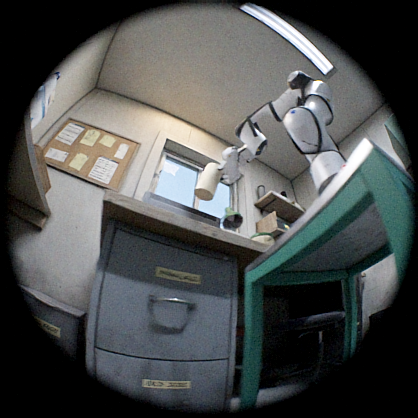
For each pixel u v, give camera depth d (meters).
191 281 0.500
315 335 1.073
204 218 0.874
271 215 1.629
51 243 0.782
